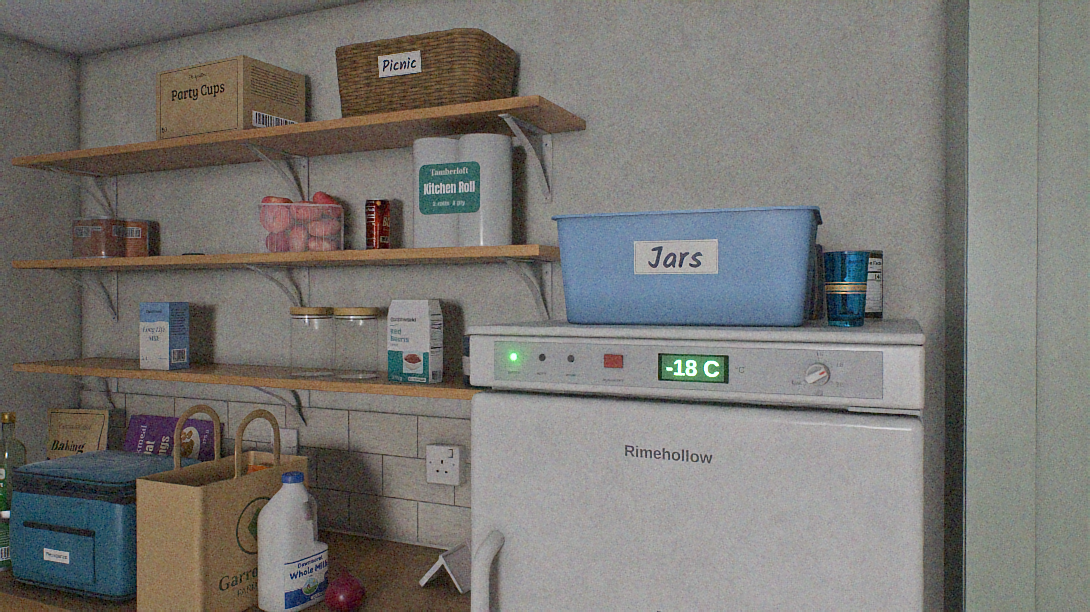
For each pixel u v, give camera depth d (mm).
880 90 1404
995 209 894
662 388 932
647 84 1586
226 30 2070
